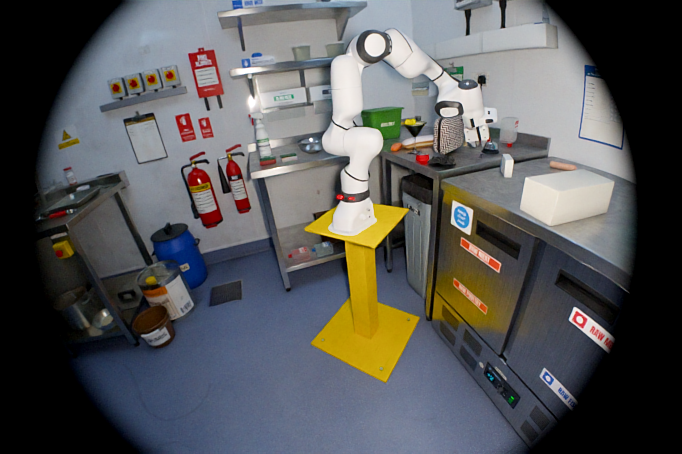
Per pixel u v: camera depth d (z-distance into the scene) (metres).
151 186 1.934
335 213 1.084
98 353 1.483
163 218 2.056
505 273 0.843
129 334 1.480
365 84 2.092
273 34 1.765
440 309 1.302
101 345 1.546
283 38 1.794
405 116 2.300
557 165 1.022
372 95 2.144
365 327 1.405
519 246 0.765
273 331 1.576
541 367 0.746
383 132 1.788
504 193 0.870
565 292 0.637
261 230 2.347
